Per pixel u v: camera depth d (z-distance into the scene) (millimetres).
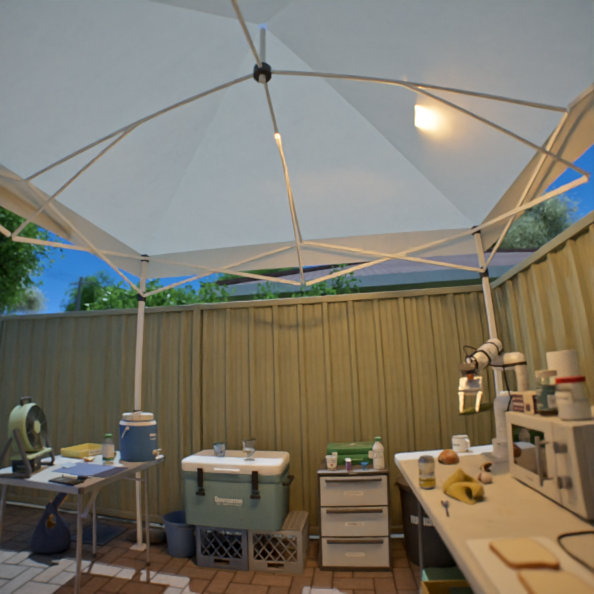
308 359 2619
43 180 1567
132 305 3896
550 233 22404
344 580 1696
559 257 1619
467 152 1600
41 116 1248
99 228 2119
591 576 569
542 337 1825
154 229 2380
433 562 1729
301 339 2639
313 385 2565
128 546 2079
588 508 760
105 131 1464
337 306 2681
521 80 1109
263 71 1340
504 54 1039
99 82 1251
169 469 2562
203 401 2635
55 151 1429
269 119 1757
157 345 2836
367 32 1207
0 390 2988
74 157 1507
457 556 713
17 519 2382
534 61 1024
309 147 1860
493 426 2276
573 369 1106
